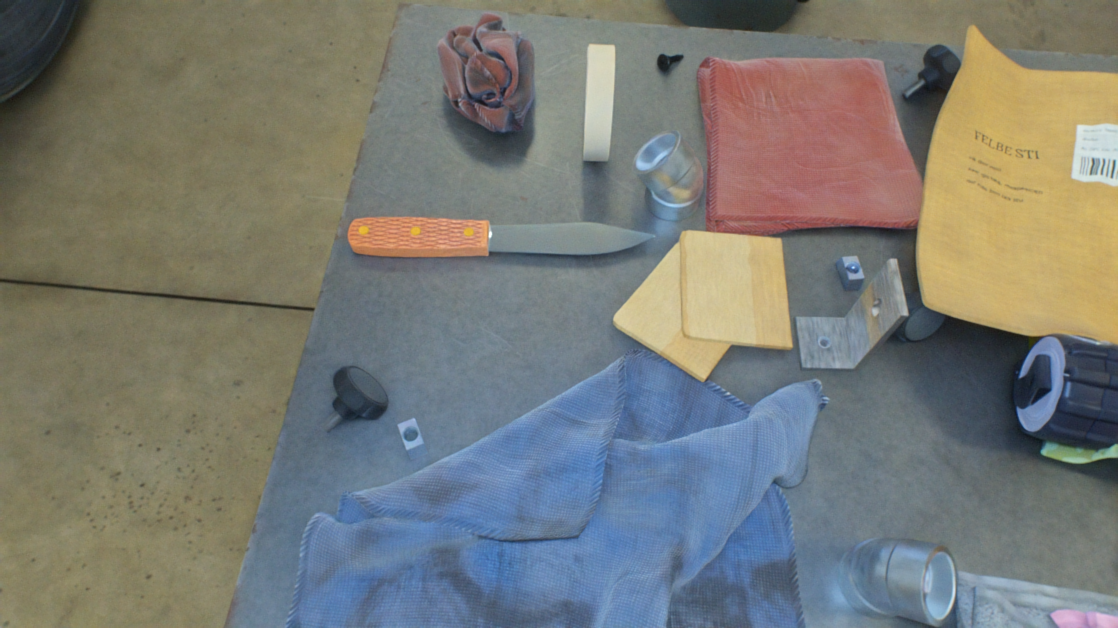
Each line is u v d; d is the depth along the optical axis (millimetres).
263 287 1553
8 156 1693
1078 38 1901
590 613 466
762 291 567
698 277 570
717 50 690
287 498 500
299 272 1571
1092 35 1906
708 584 477
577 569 480
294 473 508
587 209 609
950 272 554
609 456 467
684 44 693
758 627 466
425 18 703
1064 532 498
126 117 1749
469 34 645
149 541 1323
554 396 535
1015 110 654
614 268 584
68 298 1536
